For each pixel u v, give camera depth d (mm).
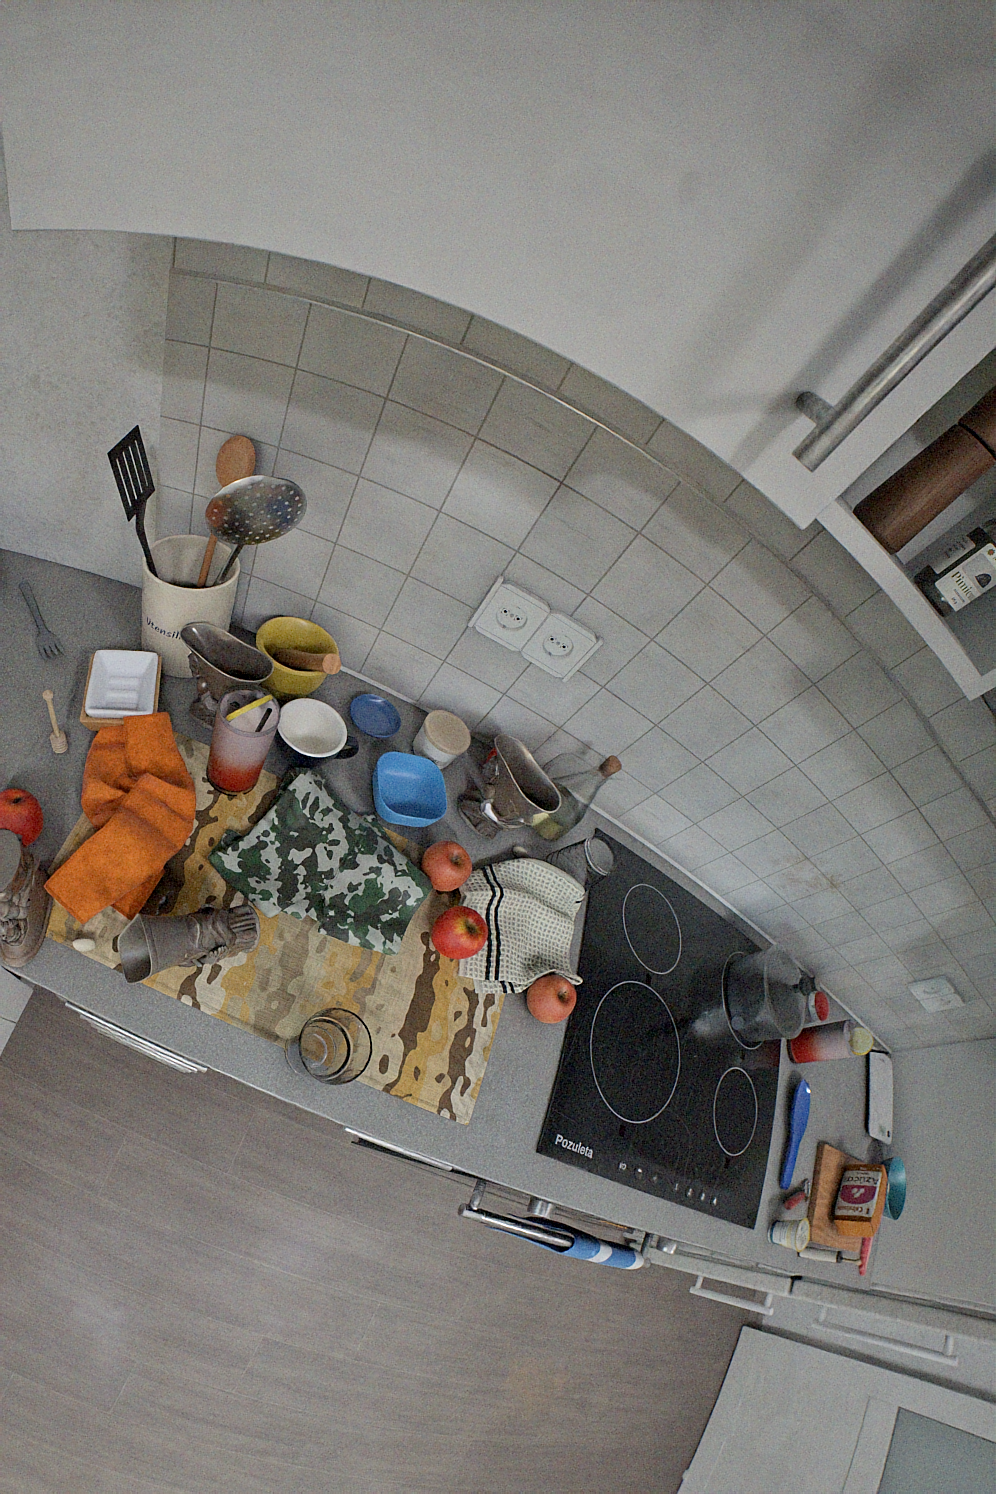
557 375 280
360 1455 1107
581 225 80
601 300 101
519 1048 608
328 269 272
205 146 93
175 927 502
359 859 628
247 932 534
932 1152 519
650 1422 1140
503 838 698
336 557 585
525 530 439
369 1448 1116
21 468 609
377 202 101
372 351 335
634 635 471
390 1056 588
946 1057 557
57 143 96
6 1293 1182
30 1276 1207
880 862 448
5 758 648
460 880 613
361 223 112
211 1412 1130
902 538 149
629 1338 1257
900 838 399
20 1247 1228
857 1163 592
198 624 581
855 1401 678
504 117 58
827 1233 542
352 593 625
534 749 710
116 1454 1058
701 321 87
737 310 76
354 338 329
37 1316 1173
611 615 468
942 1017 531
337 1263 1301
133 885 597
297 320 329
